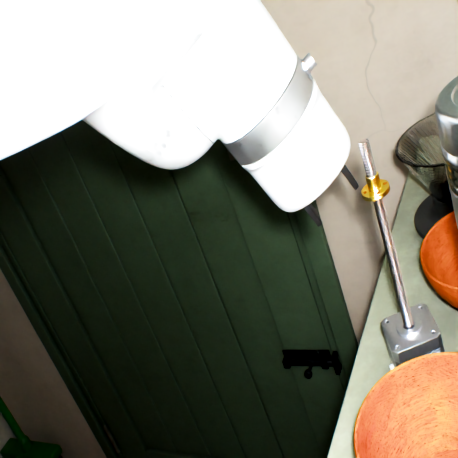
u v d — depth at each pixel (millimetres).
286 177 413
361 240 960
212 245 1142
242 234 1092
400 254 624
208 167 1048
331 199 947
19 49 133
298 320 1124
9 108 145
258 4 368
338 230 971
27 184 1309
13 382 1814
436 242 540
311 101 390
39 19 131
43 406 1803
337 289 1020
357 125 861
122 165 1144
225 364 1311
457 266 540
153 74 297
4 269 1483
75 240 1332
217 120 380
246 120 378
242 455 1465
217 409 1413
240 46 358
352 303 1036
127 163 1135
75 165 1207
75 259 1369
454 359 413
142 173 1130
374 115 842
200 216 1117
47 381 1708
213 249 1146
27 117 150
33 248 1406
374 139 860
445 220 544
